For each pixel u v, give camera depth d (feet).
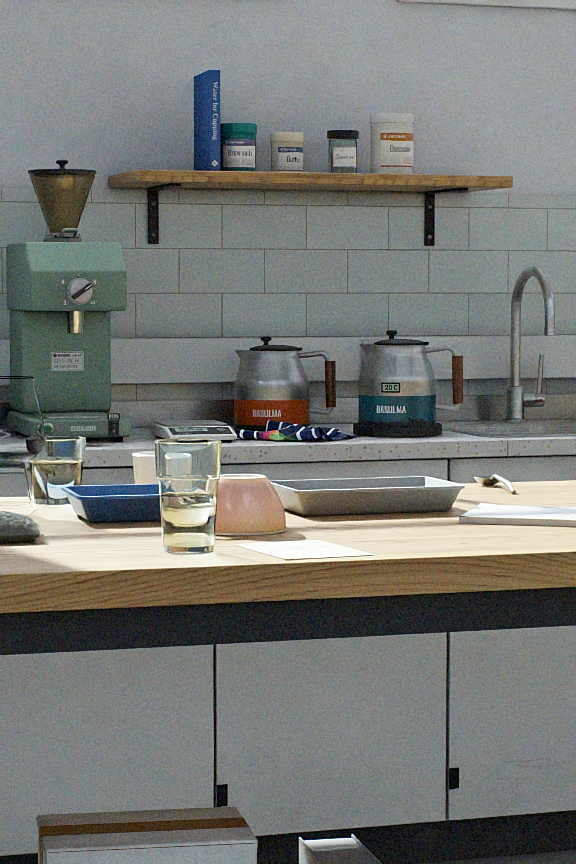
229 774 13.981
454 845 14.738
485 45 16.278
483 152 16.330
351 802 14.252
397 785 14.344
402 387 14.542
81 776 13.682
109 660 13.688
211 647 13.887
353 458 14.016
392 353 14.601
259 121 15.781
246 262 15.788
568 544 7.884
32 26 15.230
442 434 14.842
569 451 14.480
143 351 15.436
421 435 14.564
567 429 16.097
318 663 14.117
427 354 16.097
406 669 14.308
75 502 8.751
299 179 14.979
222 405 15.784
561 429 16.082
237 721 13.974
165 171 14.686
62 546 7.827
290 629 7.609
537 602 7.892
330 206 15.955
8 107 15.217
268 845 14.328
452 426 15.813
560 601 7.920
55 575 7.113
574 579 7.687
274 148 15.379
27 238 15.287
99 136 15.428
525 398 16.100
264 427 15.011
